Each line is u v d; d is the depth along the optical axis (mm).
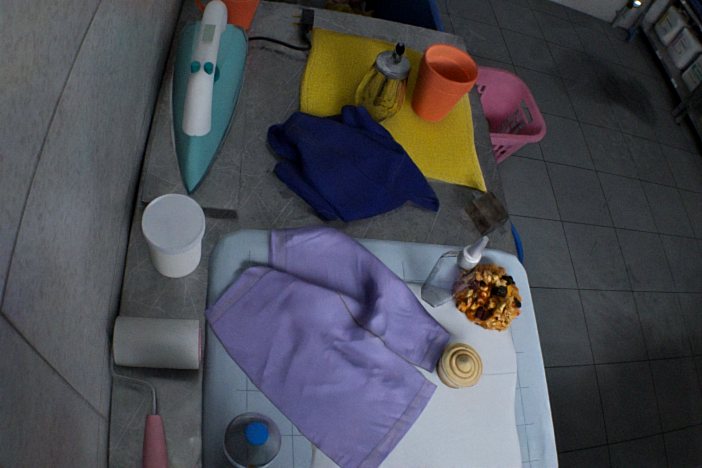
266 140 767
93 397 455
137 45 534
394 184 768
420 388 624
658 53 2871
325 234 679
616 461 1592
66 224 352
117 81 467
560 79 2544
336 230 685
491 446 612
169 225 569
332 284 658
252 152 750
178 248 559
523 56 2543
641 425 1689
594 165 2283
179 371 576
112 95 455
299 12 932
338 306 633
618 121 2531
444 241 767
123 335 523
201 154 653
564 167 2209
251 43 858
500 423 630
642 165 2413
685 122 2798
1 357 230
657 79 2940
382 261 698
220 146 713
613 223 2136
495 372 663
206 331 597
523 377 672
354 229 735
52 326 326
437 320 677
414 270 705
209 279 628
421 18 1280
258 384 574
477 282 693
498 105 2095
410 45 969
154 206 575
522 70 2475
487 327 678
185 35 716
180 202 587
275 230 671
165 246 556
